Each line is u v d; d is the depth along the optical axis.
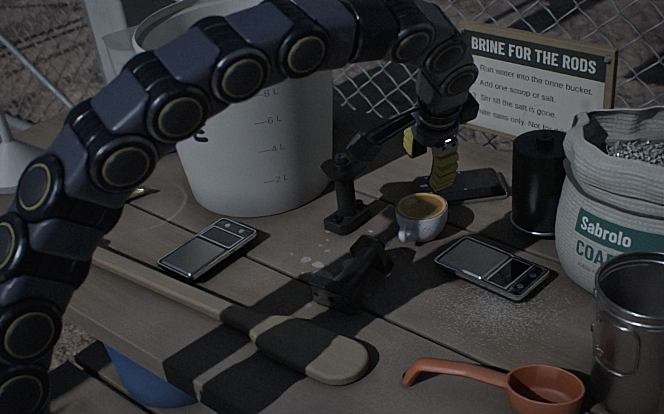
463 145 1.330
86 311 1.084
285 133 1.146
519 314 0.995
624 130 1.000
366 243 1.065
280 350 0.962
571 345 0.945
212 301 1.046
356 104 3.034
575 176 0.976
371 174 1.287
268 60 0.678
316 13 0.698
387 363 0.951
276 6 0.701
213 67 0.657
